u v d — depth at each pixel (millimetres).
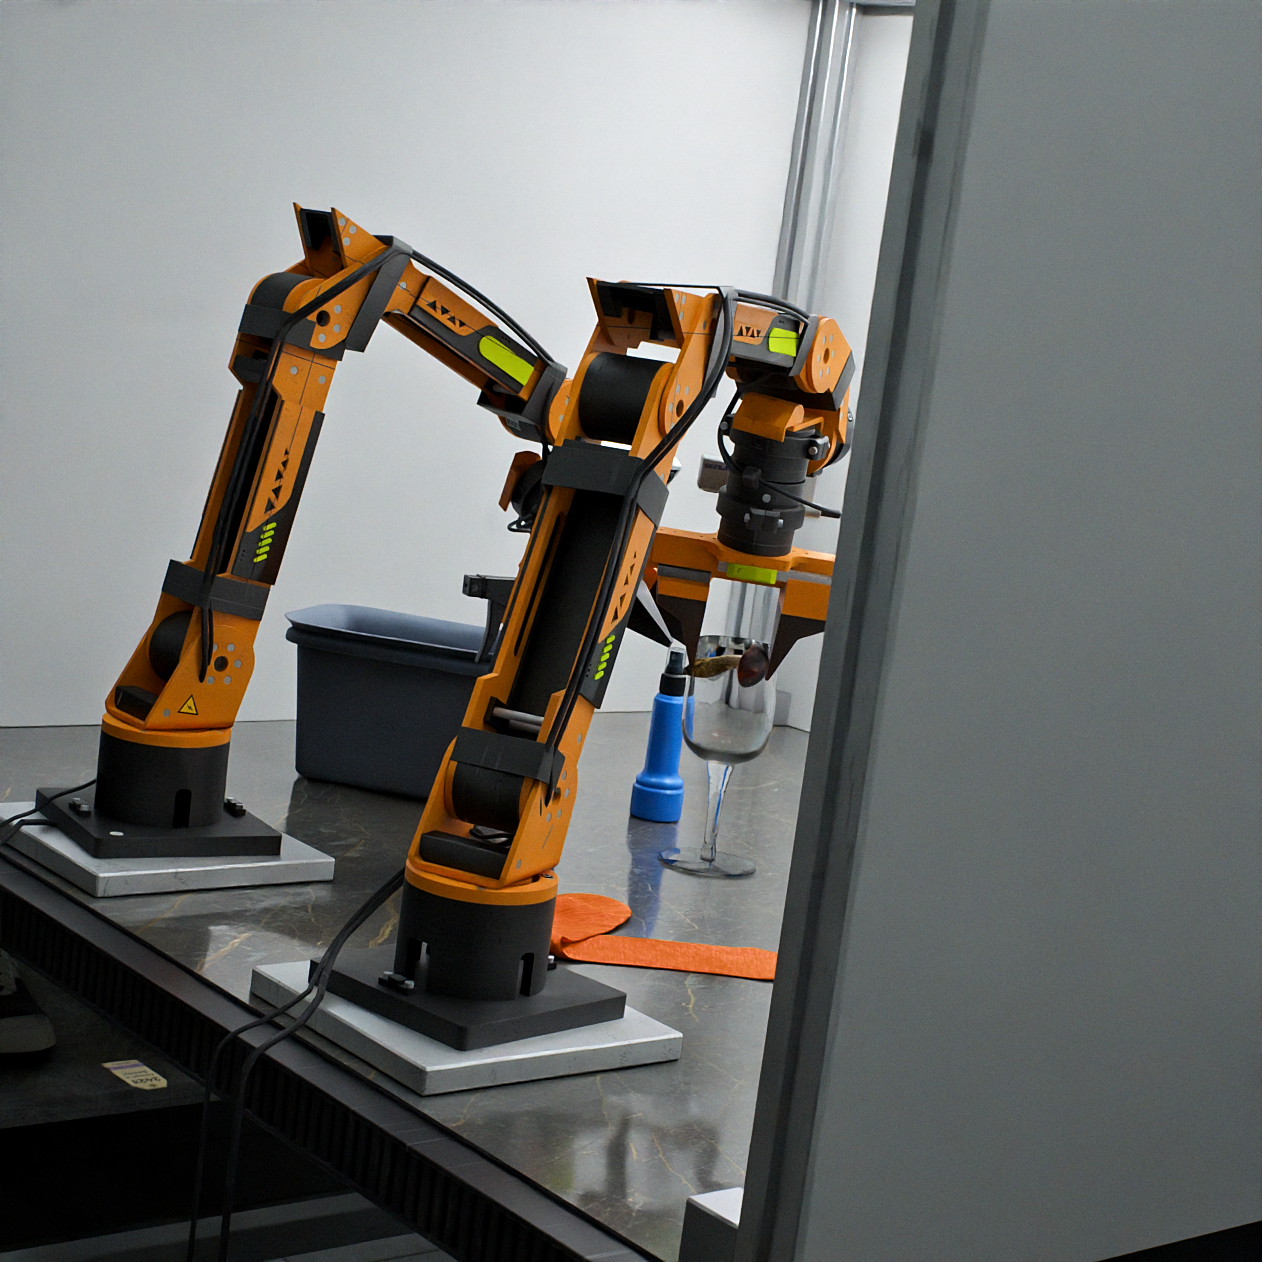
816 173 2590
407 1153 1332
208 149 2184
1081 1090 1244
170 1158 3108
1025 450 1119
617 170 2474
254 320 1796
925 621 1100
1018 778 1163
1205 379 1190
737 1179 1332
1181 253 1159
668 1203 1285
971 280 1074
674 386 1552
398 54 2287
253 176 2218
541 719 1515
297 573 2333
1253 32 1160
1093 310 1129
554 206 2434
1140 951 1251
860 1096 1138
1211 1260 1360
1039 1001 1207
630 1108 1420
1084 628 1171
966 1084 1185
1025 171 1082
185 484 2238
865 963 1122
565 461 1547
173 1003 1530
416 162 2323
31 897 1687
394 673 2086
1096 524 1161
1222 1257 1366
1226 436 1209
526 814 1477
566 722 1487
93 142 2114
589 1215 1258
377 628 2196
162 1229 2366
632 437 1561
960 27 1060
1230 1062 1322
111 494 2193
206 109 2175
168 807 1776
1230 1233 1366
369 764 2107
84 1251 2295
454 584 2452
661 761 2138
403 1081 1406
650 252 2522
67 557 2179
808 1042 1132
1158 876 1248
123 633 2229
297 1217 2435
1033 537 1134
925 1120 1171
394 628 2193
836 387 1807
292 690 2357
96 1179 3013
